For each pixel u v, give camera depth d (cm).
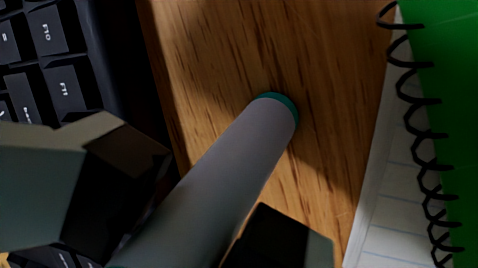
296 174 13.0
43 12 10.8
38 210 5.4
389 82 10.3
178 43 12.4
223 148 8.8
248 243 5.4
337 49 10.7
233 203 7.6
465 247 9.0
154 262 5.8
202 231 6.7
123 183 5.5
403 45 9.7
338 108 11.5
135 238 6.3
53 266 19.0
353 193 12.5
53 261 18.7
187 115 13.5
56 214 5.7
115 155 5.7
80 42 11.2
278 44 11.3
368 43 10.3
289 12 10.8
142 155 6.1
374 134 11.1
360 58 10.6
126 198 5.6
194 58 12.5
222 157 8.4
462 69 7.4
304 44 11.0
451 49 7.3
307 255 5.8
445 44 7.3
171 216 6.7
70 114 12.8
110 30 11.3
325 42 10.8
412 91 9.2
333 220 13.3
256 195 8.6
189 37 12.2
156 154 6.4
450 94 7.7
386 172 10.4
